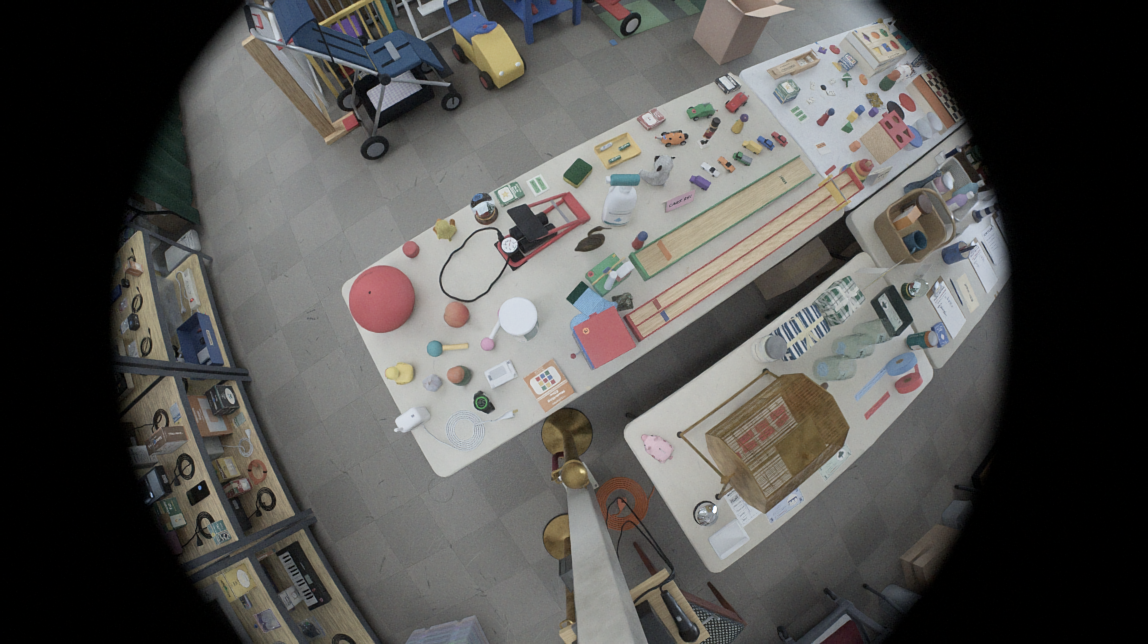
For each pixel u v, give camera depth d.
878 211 1.323
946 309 1.257
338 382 1.922
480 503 1.835
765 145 1.346
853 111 1.363
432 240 1.277
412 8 2.358
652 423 1.187
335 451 1.863
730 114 1.377
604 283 1.216
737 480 0.973
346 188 2.105
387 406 1.907
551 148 2.149
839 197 1.139
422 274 1.257
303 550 1.640
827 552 1.788
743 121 1.282
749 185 1.308
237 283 2.007
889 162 1.365
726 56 2.213
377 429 1.886
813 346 1.230
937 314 1.256
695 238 1.280
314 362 1.937
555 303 1.245
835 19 2.428
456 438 1.173
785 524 1.819
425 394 1.194
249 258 2.033
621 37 2.302
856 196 1.331
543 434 1.874
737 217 1.296
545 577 1.775
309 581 1.569
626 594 0.729
